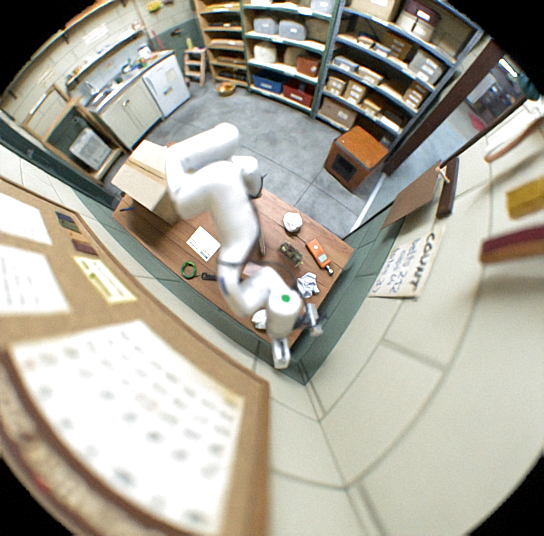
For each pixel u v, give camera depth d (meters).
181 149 0.343
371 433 0.248
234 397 0.303
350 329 0.614
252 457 0.184
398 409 0.238
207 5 0.611
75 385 0.108
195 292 0.890
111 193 1.853
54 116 0.706
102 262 0.384
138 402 0.160
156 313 0.397
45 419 0.051
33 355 0.082
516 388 0.068
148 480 0.080
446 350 0.223
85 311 0.210
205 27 0.969
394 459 0.166
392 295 0.482
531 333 0.078
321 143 1.904
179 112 1.948
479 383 0.130
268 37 0.983
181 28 0.997
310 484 0.181
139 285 0.441
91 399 0.113
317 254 0.908
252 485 0.133
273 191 1.850
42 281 0.157
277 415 0.348
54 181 0.510
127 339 0.244
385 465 0.169
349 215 1.838
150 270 0.690
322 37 0.917
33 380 0.065
